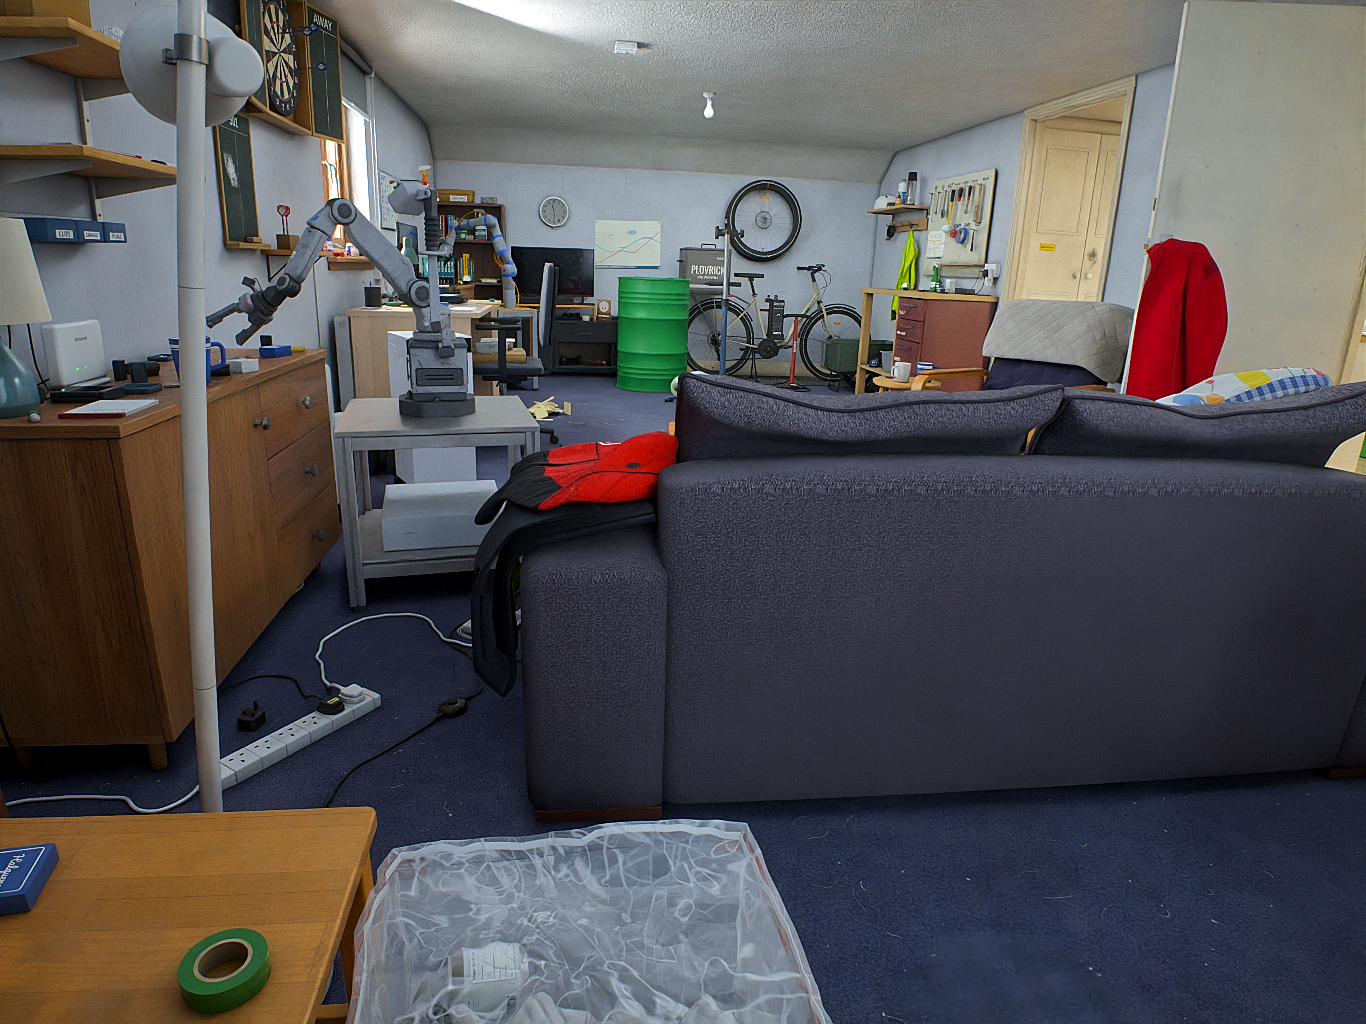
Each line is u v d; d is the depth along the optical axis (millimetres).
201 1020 535
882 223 7209
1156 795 1540
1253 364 2906
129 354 1982
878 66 4057
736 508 1261
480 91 5012
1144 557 1364
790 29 3499
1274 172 2718
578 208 6929
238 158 2621
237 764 1486
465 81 4736
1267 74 2639
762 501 1262
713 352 7481
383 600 2314
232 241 2587
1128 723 1467
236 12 2592
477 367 3991
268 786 1473
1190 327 2804
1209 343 2784
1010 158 5080
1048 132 4981
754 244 7241
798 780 1428
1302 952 1159
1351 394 1438
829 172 7069
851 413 1370
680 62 4156
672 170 6940
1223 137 2724
